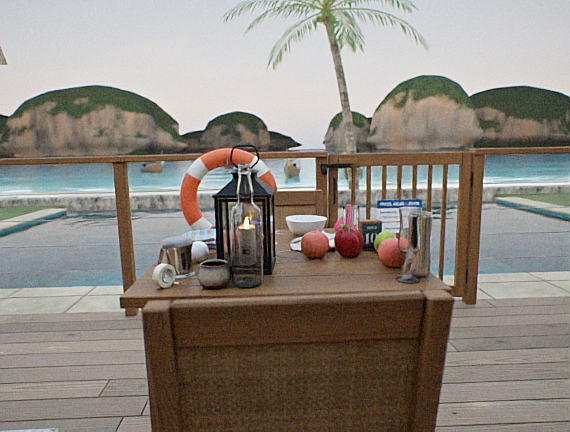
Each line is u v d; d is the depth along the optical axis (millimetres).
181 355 570
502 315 2613
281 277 1039
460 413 1663
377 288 942
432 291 568
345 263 1153
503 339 2289
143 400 1794
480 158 2648
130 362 2124
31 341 2383
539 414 1648
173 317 546
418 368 593
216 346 567
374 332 571
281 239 1477
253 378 590
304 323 560
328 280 1008
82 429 1612
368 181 2670
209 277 945
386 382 606
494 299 2888
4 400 1816
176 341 558
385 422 631
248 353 575
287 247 1355
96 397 1828
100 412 1716
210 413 606
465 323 2508
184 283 1007
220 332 557
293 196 1980
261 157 2581
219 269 950
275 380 593
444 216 2725
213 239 1330
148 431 1593
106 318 2697
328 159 2642
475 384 1863
